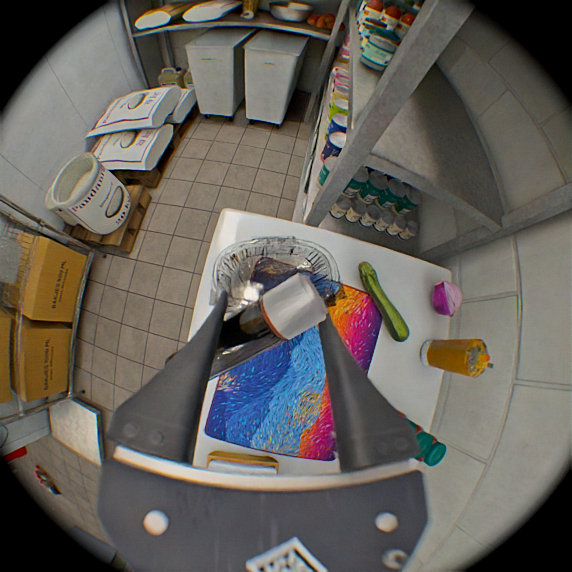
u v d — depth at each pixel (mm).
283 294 107
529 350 264
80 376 940
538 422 179
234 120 1416
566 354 169
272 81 982
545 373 207
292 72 904
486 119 381
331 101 782
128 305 1090
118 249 1097
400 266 429
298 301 103
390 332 378
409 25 355
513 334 317
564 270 201
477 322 435
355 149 293
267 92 1073
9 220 488
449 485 308
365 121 236
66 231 939
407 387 388
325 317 112
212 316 104
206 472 50
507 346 326
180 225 1220
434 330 420
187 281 1176
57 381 698
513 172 327
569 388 139
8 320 406
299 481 53
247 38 814
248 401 338
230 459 283
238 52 831
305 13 642
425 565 165
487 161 388
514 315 325
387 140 312
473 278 475
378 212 669
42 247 601
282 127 1468
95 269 1079
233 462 283
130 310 1088
